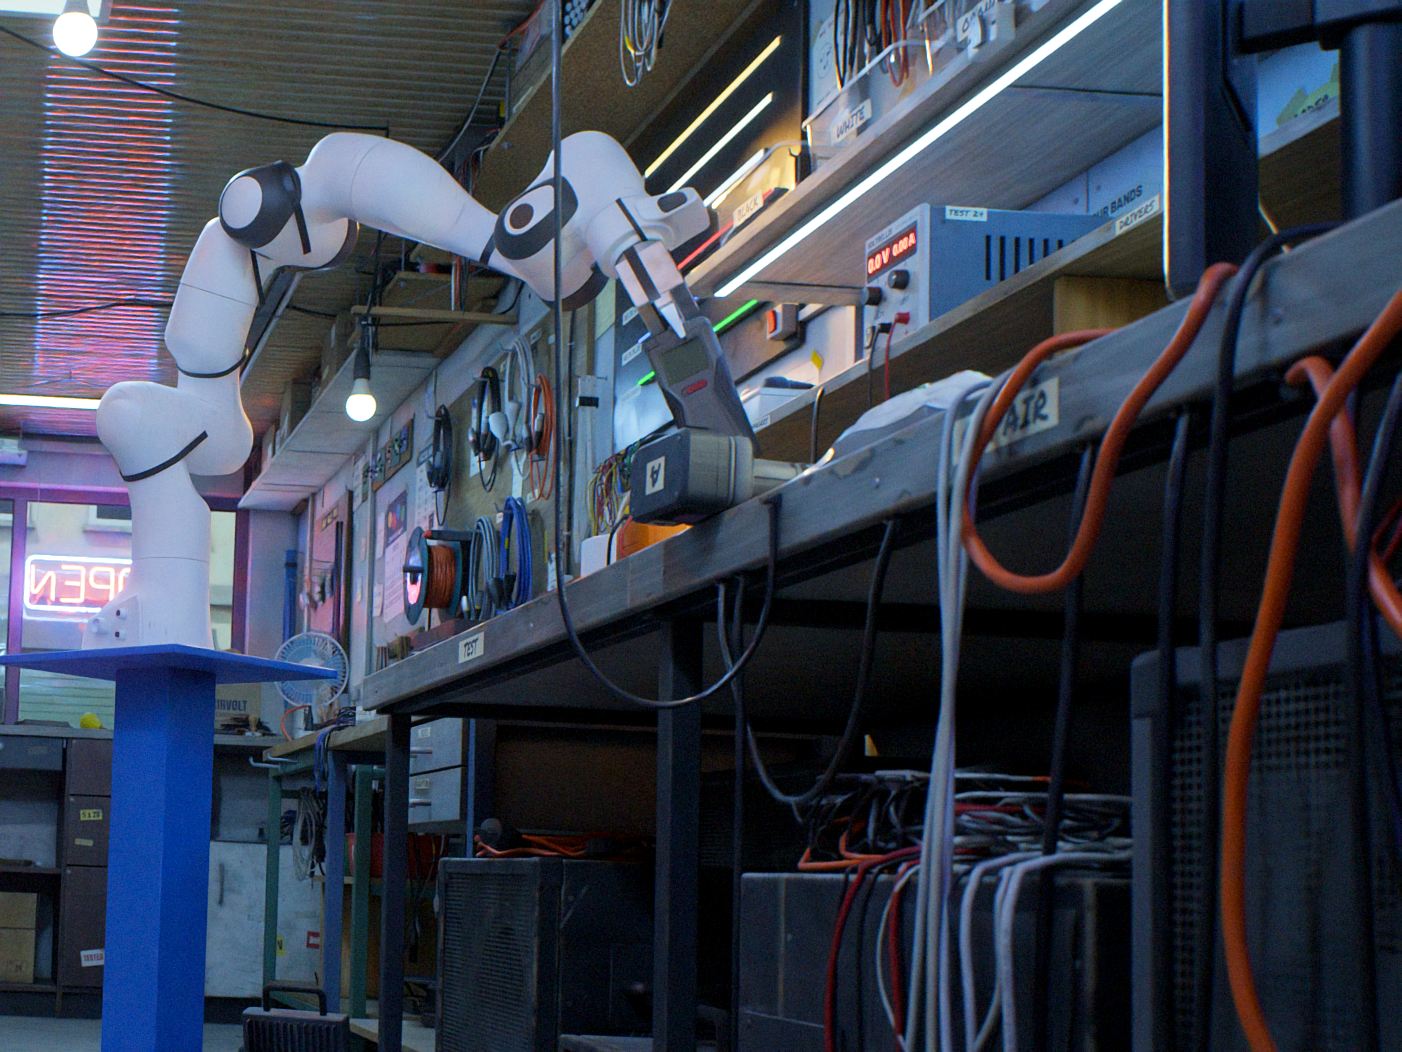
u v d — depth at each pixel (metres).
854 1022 1.210
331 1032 3.147
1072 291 1.752
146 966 2.569
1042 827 1.060
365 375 4.847
